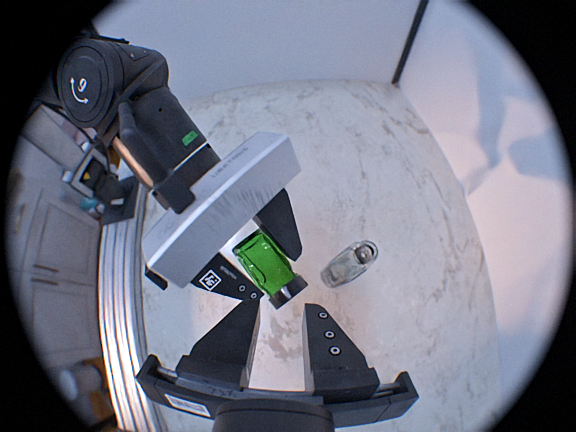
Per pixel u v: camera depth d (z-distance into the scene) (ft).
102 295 1.103
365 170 1.599
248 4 1.102
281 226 0.606
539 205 0.724
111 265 1.187
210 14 1.112
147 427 0.764
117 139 0.303
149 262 0.244
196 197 0.293
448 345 1.096
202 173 0.406
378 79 2.092
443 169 1.636
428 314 1.199
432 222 1.443
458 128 1.389
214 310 1.237
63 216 2.539
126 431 0.706
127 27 0.919
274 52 1.678
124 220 1.315
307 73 1.997
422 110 1.825
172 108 0.345
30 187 1.715
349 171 1.593
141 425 0.762
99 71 0.201
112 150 4.940
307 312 0.484
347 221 1.447
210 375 0.257
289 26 1.393
